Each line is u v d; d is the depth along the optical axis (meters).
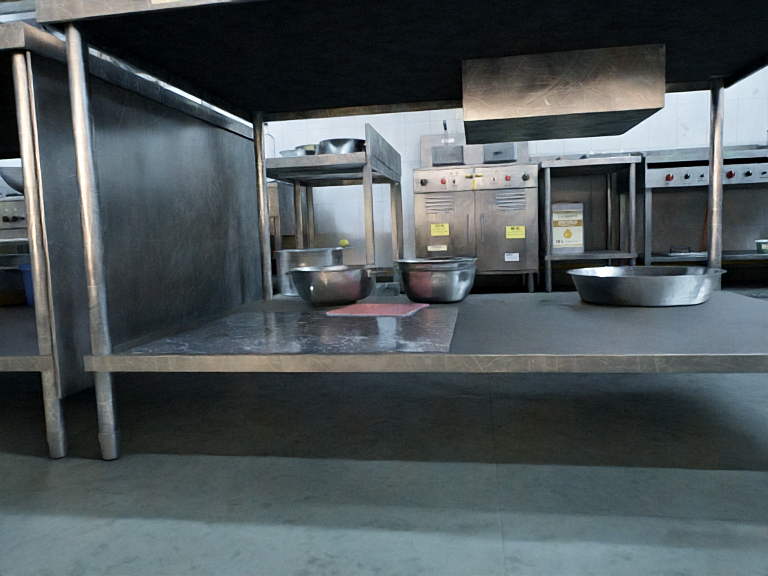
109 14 1.034
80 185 1.105
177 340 1.260
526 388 1.570
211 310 1.816
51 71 1.150
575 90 1.451
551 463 1.064
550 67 1.455
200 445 1.227
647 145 4.197
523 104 1.474
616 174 4.222
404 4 1.111
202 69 1.484
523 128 1.646
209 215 1.817
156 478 1.064
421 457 1.116
